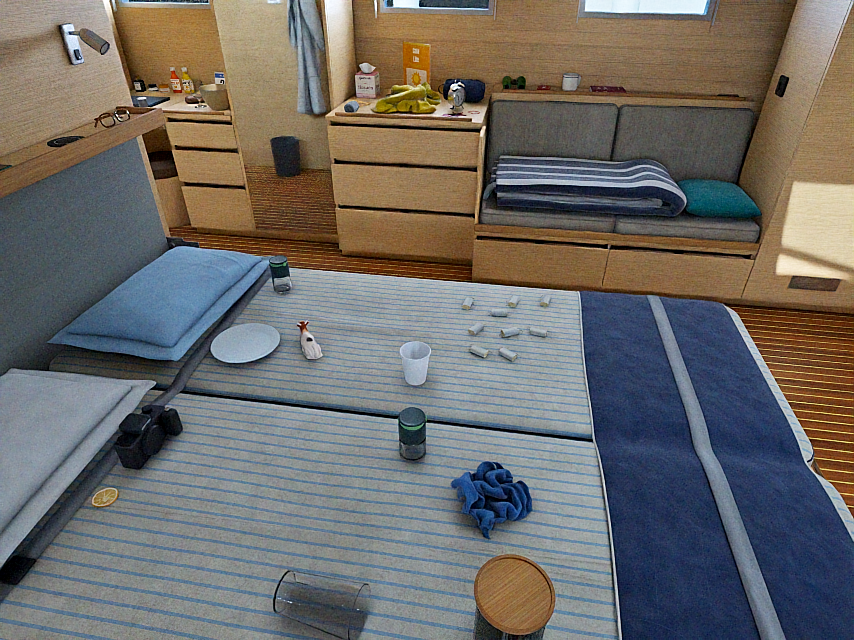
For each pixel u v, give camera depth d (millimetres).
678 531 1036
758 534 1030
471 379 1422
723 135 2795
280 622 904
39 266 1510
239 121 3007
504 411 1330
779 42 2701
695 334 1579
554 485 1138
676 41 2807
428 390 1387
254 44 2770
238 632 891
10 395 1191
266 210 3287
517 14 2928
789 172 2365
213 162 3173
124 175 1806
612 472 1153
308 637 884
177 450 1216
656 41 2830
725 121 2766
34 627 897
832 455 1951
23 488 1032
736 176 2884
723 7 2684
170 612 917
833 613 907
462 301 1745
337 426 1285
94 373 1459
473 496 1061
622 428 1277
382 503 1105
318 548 1020
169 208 3509
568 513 1082
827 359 2417
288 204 3240
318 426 1284
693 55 2821
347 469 1179
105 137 1540
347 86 3063
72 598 937
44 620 906
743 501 1093
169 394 1382
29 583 958
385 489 1133
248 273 1785
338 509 1097
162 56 3518
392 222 3031
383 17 3106
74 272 1634
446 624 902
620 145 2901
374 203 2985
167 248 2070
